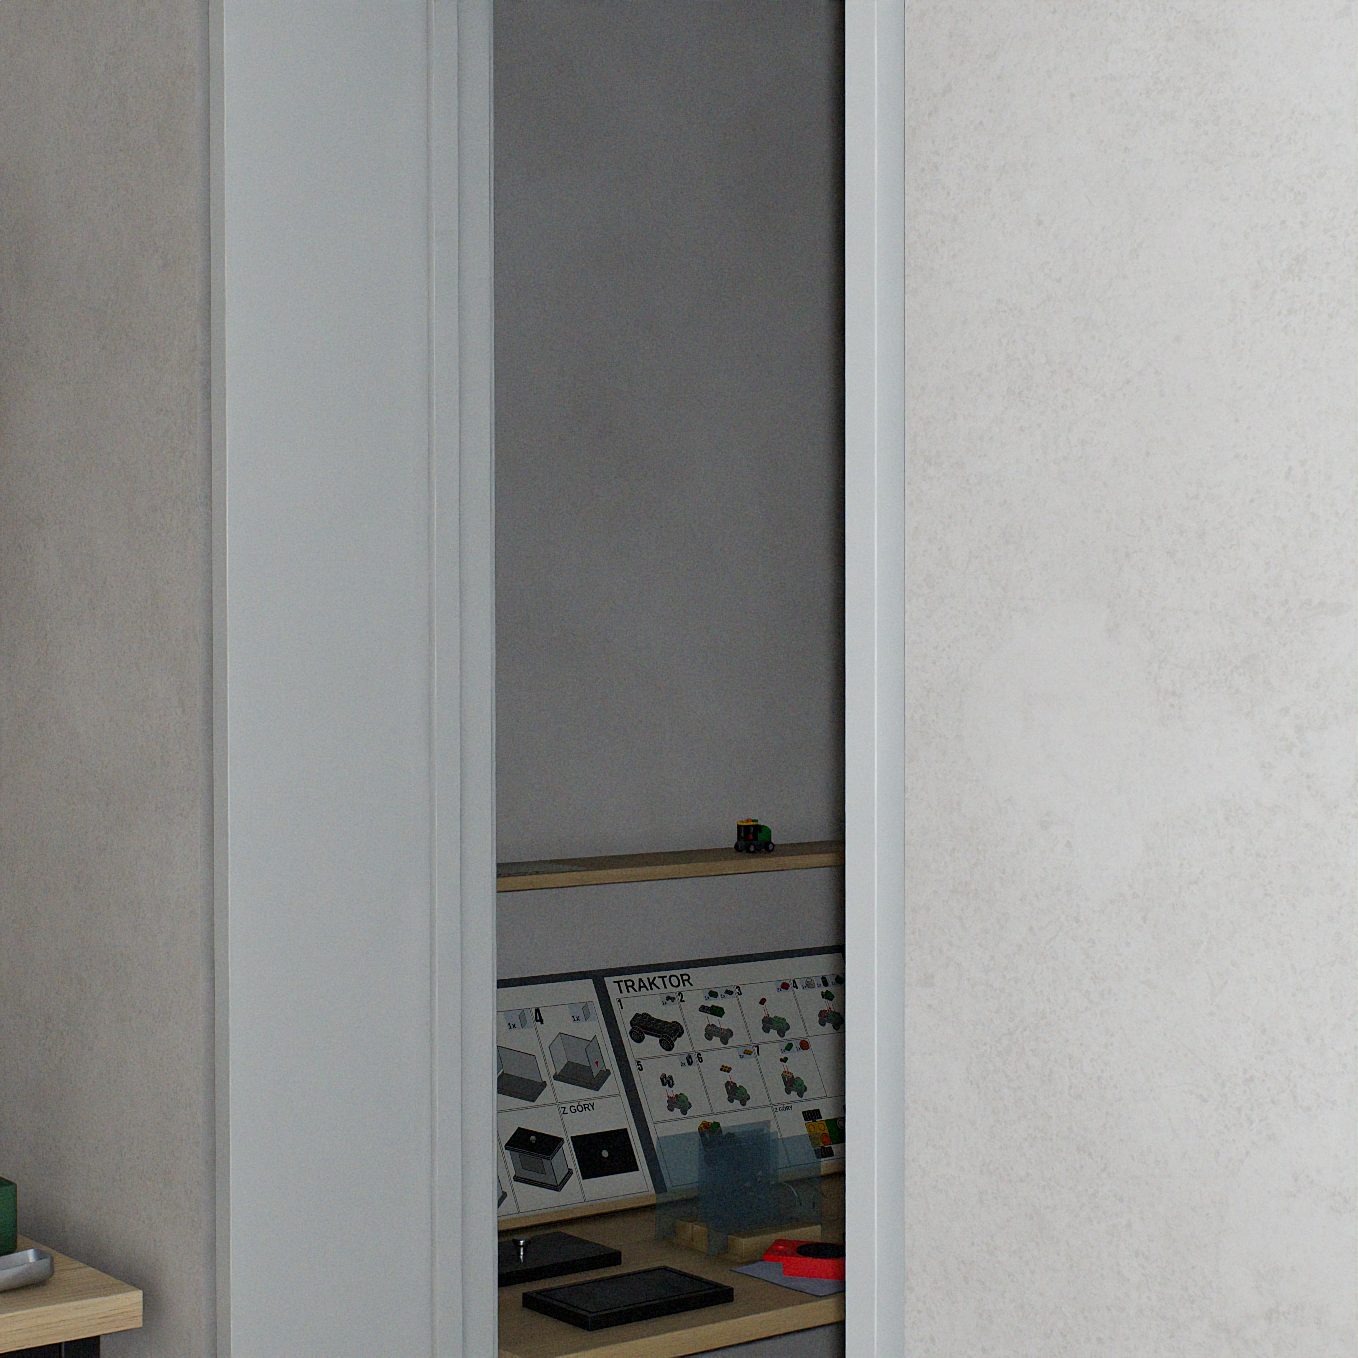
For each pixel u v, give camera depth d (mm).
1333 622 1344
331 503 2385
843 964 3672
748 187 3629
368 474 2409
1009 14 1526
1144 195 1444
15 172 2681
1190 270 1418
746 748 3643
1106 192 1466
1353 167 1330
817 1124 3508
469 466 2478
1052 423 1503
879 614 1630
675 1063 3423
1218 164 1401
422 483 2445
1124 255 1456
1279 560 1372
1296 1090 1368
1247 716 1391
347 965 2404
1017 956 1532
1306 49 1353
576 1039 3352
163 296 2414
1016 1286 1537
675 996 3476
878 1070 1635
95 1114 2559
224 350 2318
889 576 1634
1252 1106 1392
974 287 1553
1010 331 1529
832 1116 3530
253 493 2336
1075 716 1492
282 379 2352
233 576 2325
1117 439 1463
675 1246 3095
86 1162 2577
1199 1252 1423
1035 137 1510
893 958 1642
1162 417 1436
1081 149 1481
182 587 2391
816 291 3709
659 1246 3095
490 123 2493
